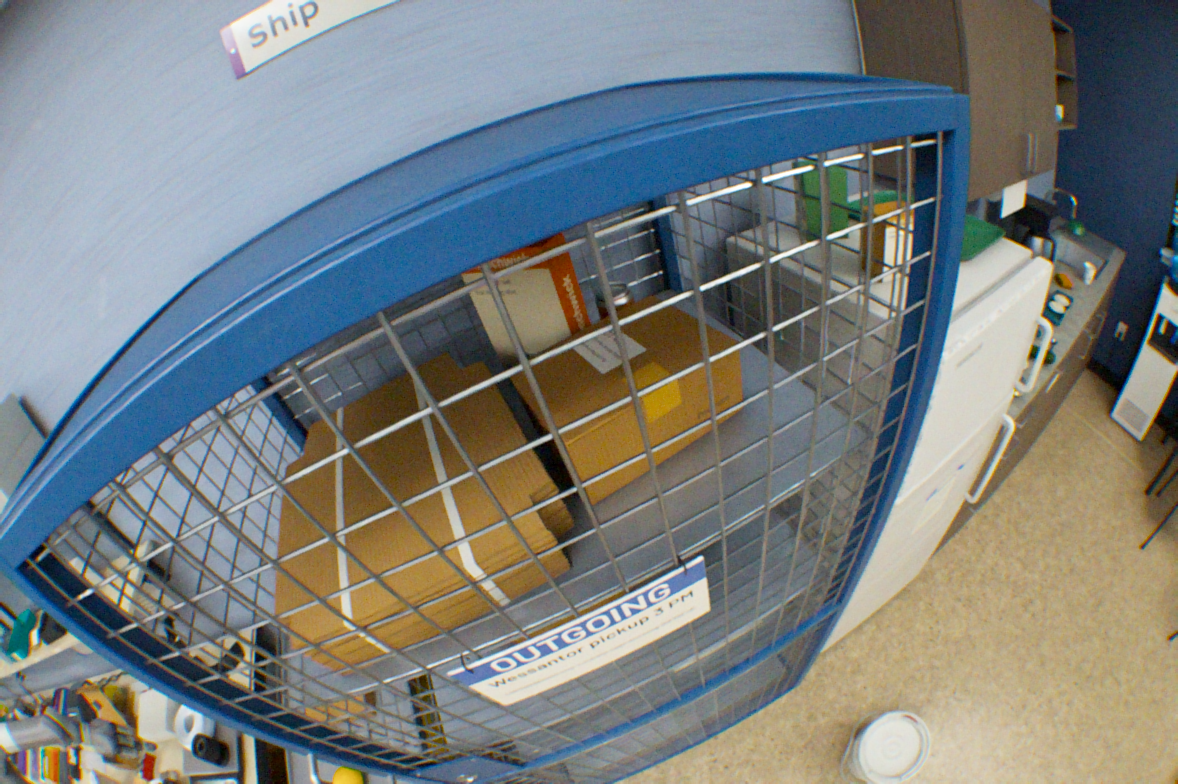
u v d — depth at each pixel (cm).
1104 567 103.5
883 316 60.8
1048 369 98.1
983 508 157.1
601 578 49.8
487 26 59.1
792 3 71.0
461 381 70.9
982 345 56.3
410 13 53.0
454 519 49.2
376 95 59.3
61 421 22.8
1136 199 101.2
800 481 52.2
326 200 60.8
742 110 19.6
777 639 74.5
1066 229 153.6
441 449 59.3
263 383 72.7
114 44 27.7
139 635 23.7
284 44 46.8
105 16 22.3
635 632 42.9
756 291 92.0
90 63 26.3
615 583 48.8
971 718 96.5
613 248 92.1
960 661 115.2
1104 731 54.1
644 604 39.8
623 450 55.8
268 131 54.4
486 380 22.4
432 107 64.3
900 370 44.3
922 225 33.0
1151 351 109.6
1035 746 72.3
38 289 40.4
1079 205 146.3
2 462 33.9
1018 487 155.5
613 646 43.0
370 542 49.3
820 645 94.3
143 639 23.9
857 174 104.1
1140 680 55.3
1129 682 59.5
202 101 45.3
